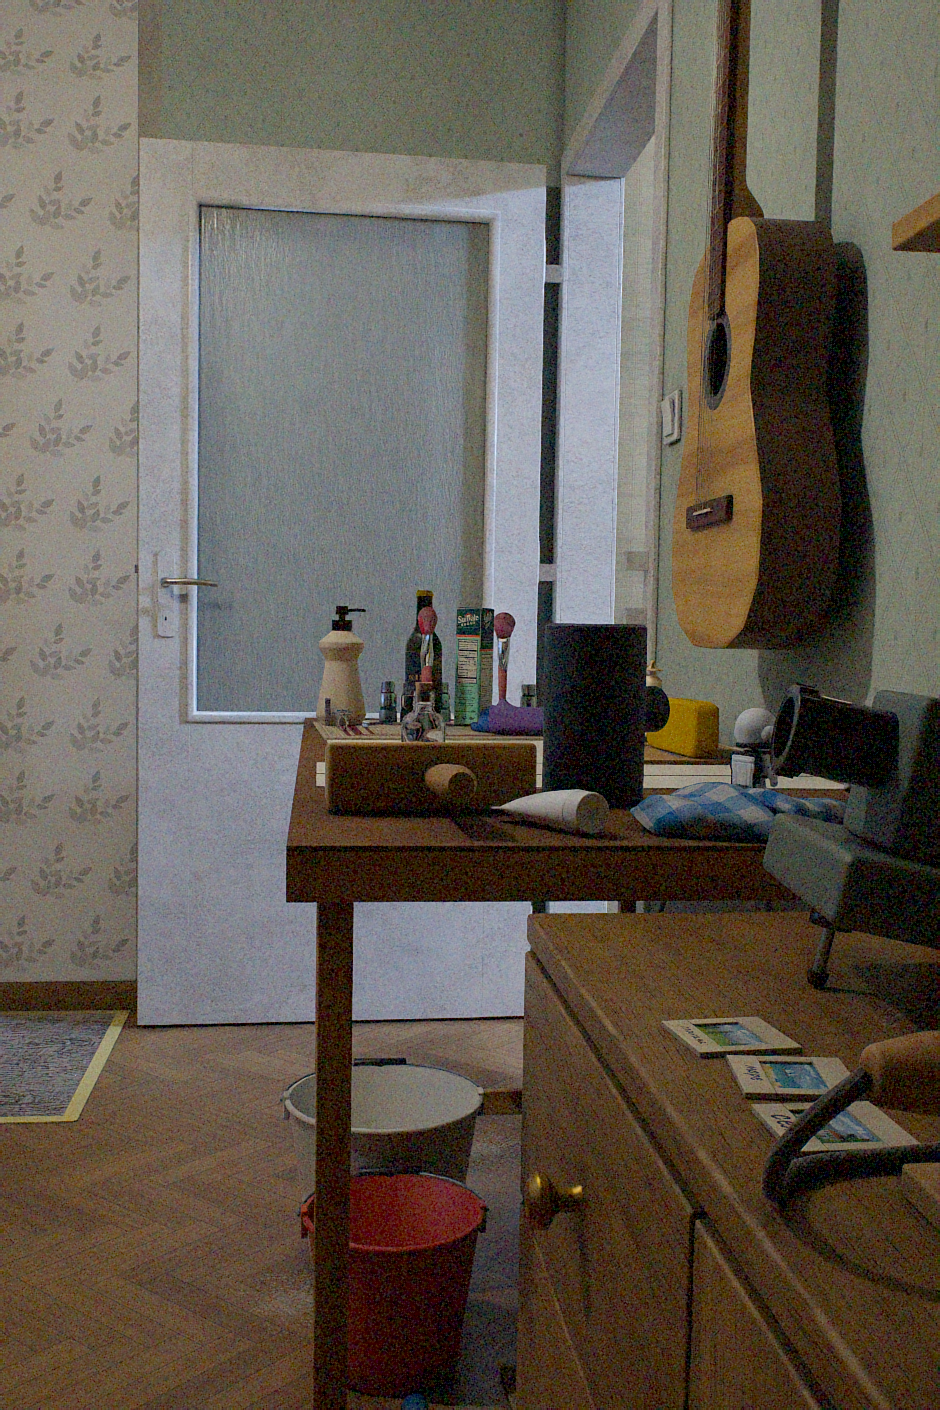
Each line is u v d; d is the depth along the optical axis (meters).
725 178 1.568
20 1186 2.321
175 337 3.139
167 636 3.175
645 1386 0.580
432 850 0.959
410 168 3.191
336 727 1.989
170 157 3.113
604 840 0.994
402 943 3.306
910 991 0.744
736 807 1.016
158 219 3.117
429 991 3.323
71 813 3.342
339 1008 1.006
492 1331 1.872
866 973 0.782
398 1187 1.886
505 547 3.280
